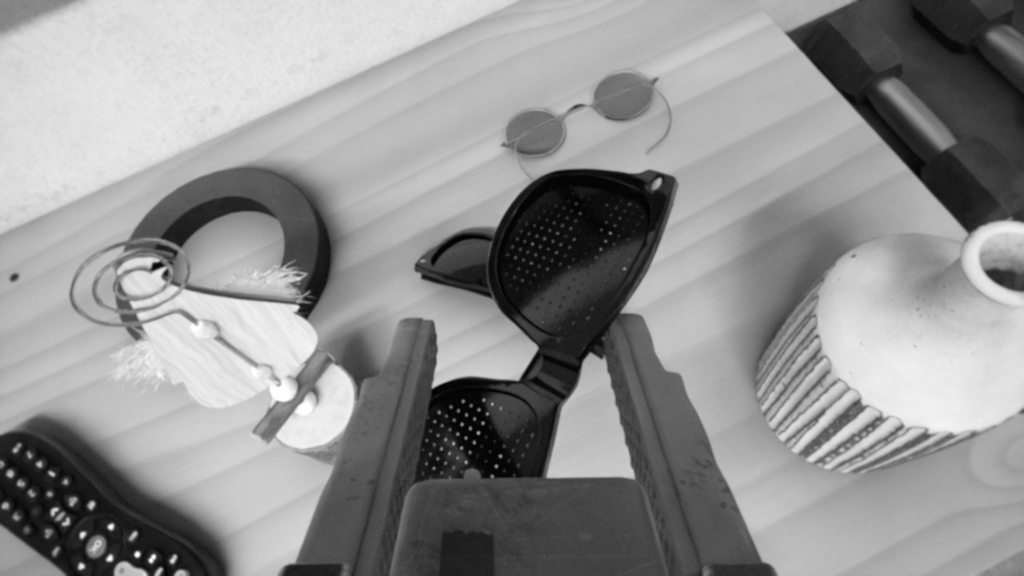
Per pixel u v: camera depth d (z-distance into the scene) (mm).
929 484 351
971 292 224
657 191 194
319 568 107
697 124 463
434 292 437
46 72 424
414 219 463
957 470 352
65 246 495
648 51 495
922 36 658
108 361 450
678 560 112
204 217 479
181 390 433
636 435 146
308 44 490
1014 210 517
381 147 493
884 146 436
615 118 472
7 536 409
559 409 180
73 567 372
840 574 340
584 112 480
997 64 604
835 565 342
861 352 266
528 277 194
